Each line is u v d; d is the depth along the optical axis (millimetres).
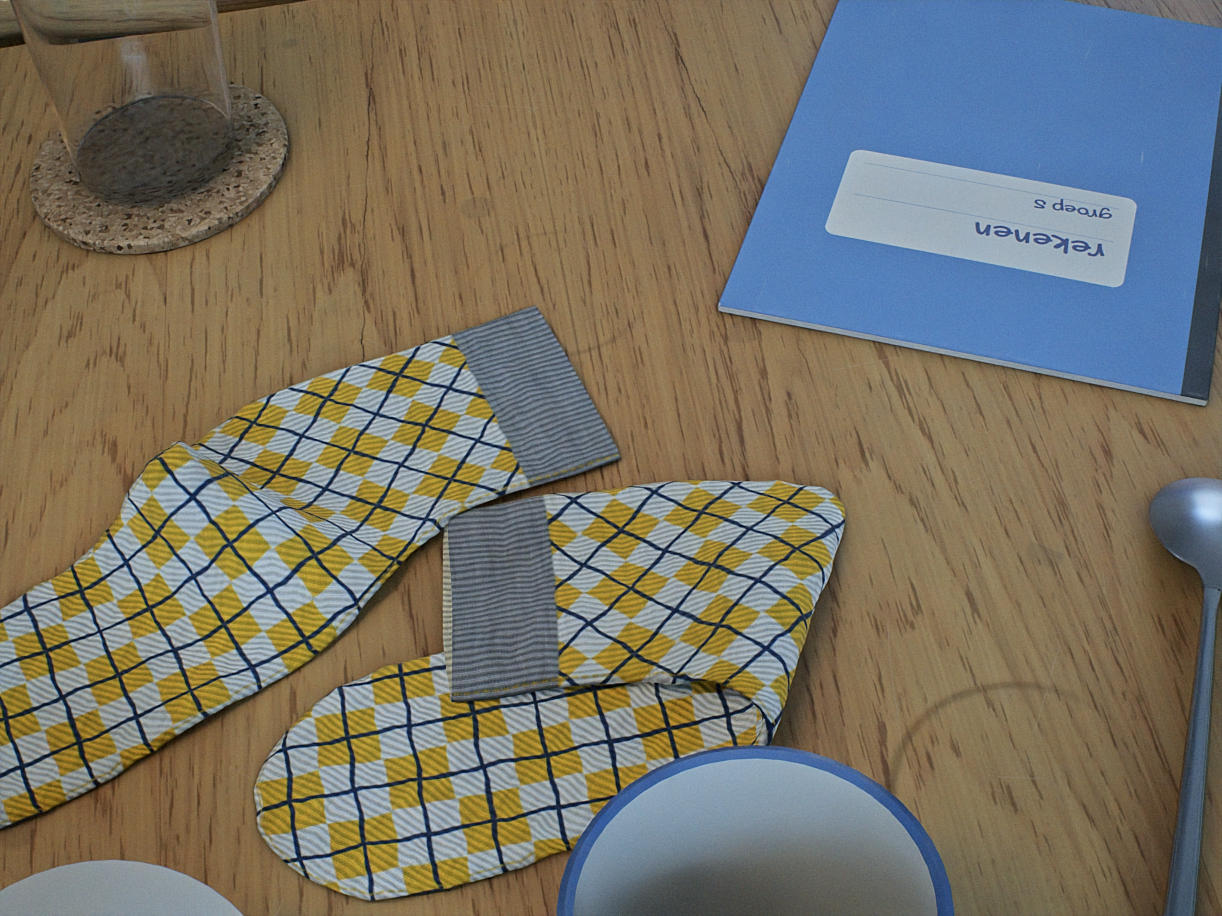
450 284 647
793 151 680
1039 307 621
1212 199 654
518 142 697
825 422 597
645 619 538
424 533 567
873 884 418
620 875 414
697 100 709
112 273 661
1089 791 502
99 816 511
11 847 505
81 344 637
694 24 742
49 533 581
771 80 716
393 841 498
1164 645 533
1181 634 535
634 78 720
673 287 641
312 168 694
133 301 650
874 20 732
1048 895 482
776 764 405
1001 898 482
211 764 522
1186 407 594
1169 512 550
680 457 590
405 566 566
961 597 548
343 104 719
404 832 500
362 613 555
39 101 733
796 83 714
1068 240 642
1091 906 479
